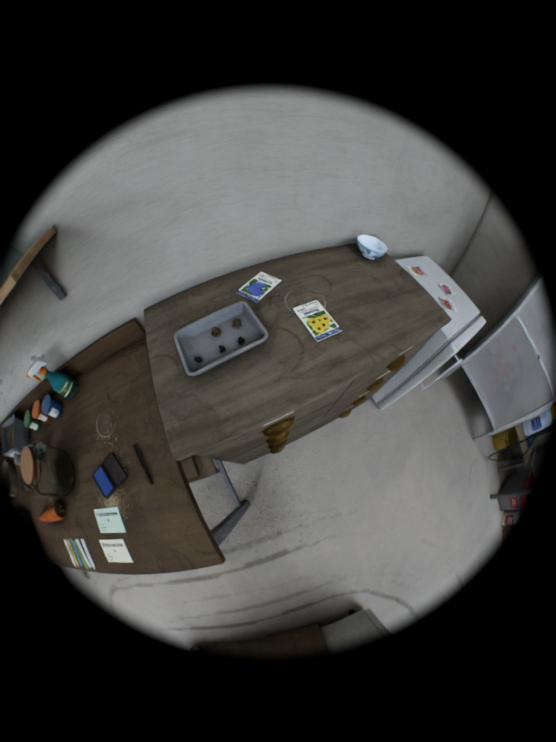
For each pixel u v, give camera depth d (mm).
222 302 560
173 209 366
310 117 221
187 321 536
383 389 1210
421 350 801
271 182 398
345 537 997
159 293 560
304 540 1011
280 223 531
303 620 680
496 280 869
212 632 595
